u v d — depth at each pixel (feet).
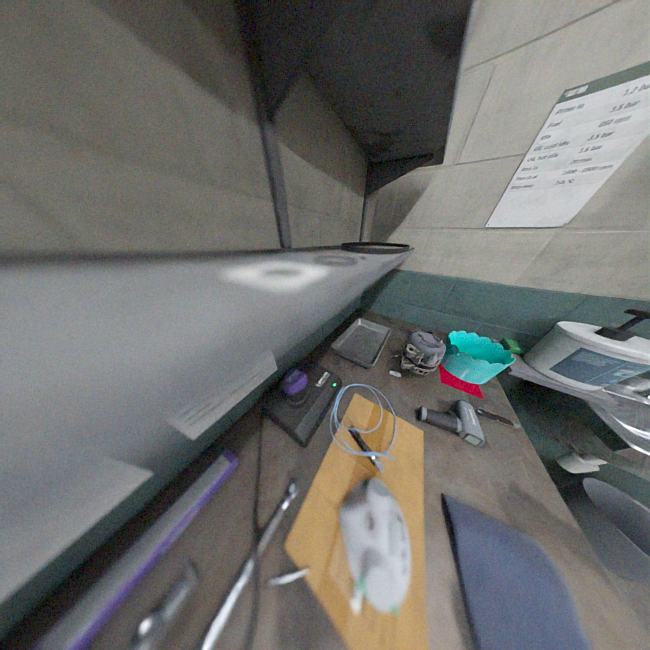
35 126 0.427
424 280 2.578
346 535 0.789
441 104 1.029
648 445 1.467
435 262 2.384
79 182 0.474
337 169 1.388
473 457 1.163
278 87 0.708
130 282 0.310
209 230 0.732
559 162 1.560
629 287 1.718
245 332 0.195
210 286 0.324
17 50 0.405
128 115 0.509
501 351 1.777
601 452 1.574
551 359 1.805
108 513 0.774
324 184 1.301
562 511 0.997
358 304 3.329
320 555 0.778
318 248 1.245
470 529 0.845
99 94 0.472
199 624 0.671
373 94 0.980
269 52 0.675
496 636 0.690
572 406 1.853
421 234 2.308
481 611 0.720
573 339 1.656
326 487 0.960
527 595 0.753
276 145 0.849
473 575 0.775
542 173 1.620
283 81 0.690
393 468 1.058
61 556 0.709
